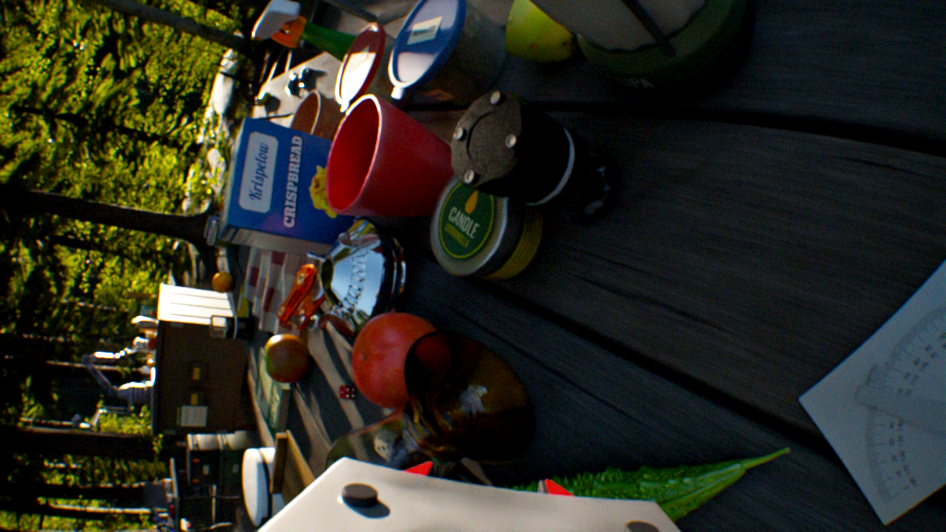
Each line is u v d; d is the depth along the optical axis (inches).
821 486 5.37
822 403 5.73
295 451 18.64
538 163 7.79
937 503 3.83
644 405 8.51
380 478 2.66
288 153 18.49
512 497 2.66
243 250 43.58
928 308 4.58
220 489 174.83
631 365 9.02
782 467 6.02
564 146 8.26
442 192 12.40
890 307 5.15
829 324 5.97
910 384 4.60
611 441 8.91
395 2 97.93
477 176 8.07
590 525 2.30
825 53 6.40
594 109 11.54
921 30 4.79
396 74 14.73
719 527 6.57
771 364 6.67
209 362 115.17
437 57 12.56
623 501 2.70
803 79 6.77
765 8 7.44
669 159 9.05
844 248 5.95
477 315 13.09
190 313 114.10
